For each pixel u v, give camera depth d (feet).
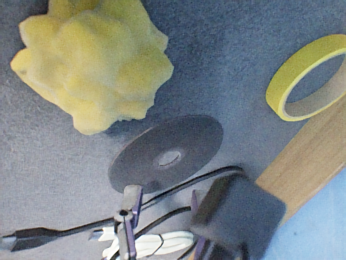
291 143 1.489
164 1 0.722
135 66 0.665
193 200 0.921
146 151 1.070
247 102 1.120
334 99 1.210
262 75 1.048
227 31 0.857
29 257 1.252
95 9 0.609
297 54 1.029
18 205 1.012
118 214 0.828
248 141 1.314
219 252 0.469
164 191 1.322
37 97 0.764
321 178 1.392
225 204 0.430
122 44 0.620
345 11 0.994
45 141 0.871
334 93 1.215
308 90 1.224
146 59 0.679
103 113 0.724
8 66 0.684
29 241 1.101
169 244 1.622
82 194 1.107
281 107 1.101
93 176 1.062
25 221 1.083
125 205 0.866
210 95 1.013
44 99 0.776
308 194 1.440
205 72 0.932
